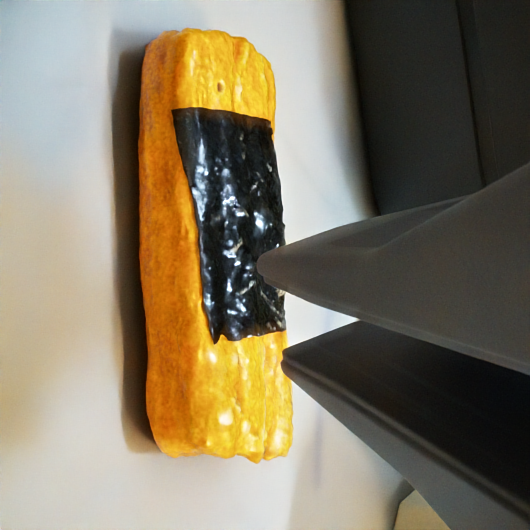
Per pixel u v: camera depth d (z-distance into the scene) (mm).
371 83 245
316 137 234
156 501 185
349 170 242
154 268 181
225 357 181
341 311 139
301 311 222
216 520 196
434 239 115
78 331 176
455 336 117
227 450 180
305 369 154
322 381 150
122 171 188
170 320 180
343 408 146
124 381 182
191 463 192
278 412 190
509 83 229
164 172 183
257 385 185
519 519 117
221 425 178
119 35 191
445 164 236
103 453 177
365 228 150
